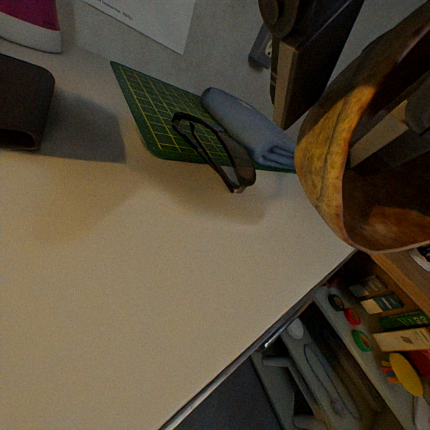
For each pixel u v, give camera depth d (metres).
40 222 0.096
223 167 0.243
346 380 0.694
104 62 0.297
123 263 0.101
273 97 0.069
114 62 0.311
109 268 0.096
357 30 0.510
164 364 0.081
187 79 0.408
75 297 0.082
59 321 0.075
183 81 0.408
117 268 0.098
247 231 0.174
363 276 0.703
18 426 0.055
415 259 0.502
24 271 0.080
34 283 0.079
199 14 0.329
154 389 0.074
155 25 0.313
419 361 0.553
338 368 0.713
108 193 0.128
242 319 0.112
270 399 0.783
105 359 0.073
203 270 0.122
